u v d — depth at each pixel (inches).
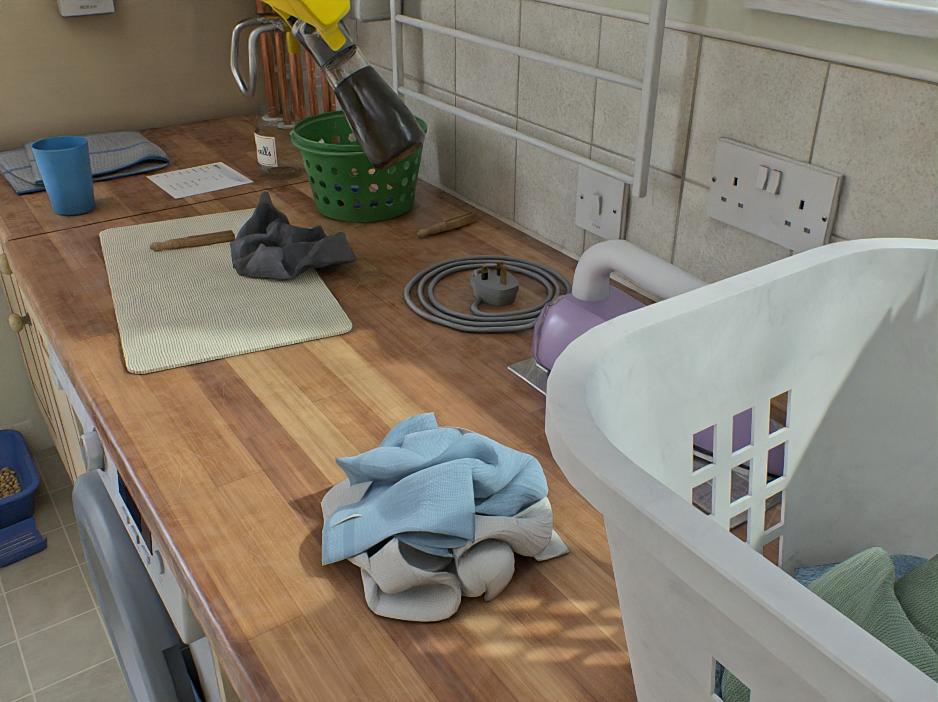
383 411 32.91
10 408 86.89
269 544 26.59
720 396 20.09
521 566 25.82
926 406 22.72
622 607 17.37
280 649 23.11
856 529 24.03
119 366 35.69
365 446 30.98
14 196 53.03
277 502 28.31
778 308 20.42
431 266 43.77
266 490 28.83
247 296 40.89
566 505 28.24
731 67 34.08
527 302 40.89
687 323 18.76
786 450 22.30
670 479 19.89
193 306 39.98
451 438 28.41
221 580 25.28
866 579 19.21
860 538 24.09
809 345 21.53
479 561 24.16
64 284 42.37
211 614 24.22
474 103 49.32
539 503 26.49
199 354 36.19
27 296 43.44
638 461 18.98
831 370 22.31
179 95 66.33
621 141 40.30
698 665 14.95
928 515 23.36
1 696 64.23
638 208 40.60
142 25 62.84
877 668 10.53
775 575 11.88
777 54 32.22
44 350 62.41
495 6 45.27
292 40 61.03
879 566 19.28
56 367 47.91
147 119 65.74
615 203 41.25
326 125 52.18
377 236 47.79
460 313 39.34
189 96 66.79
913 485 23.34
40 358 66.90
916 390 22.68
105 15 61.22
